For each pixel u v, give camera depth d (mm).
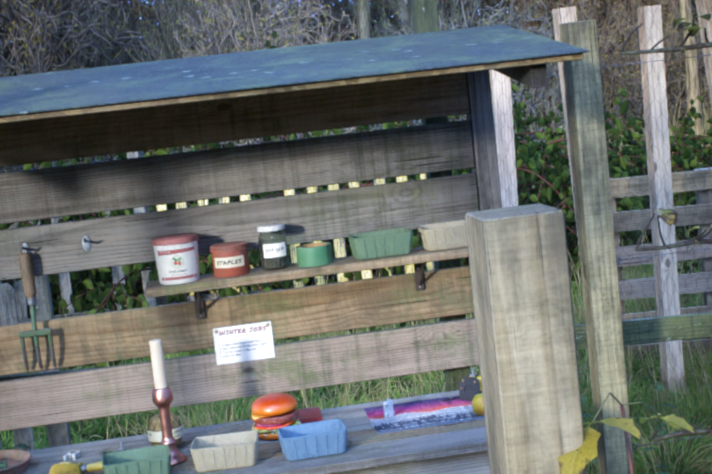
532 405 1155
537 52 2767
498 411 1162
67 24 16427
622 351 3333
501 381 1148
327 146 3287
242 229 3280
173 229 3256
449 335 3383
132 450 2942
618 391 3343
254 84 2673
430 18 3425
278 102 3259
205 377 3307
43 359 3246
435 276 3361
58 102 2676
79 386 3266
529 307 1145
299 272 3166
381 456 2875
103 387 3274
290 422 3106
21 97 2814
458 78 3315
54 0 16474
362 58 2949
